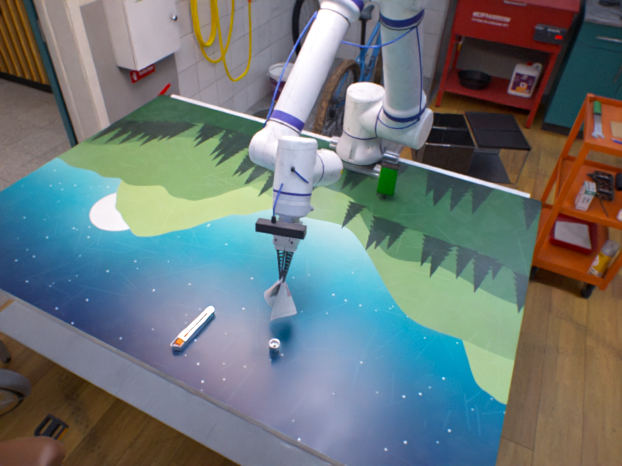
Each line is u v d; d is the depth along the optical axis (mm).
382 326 1398
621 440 1885
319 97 4091
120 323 1372
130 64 2428
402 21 1346
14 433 1822
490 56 4146
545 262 2379
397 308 1451
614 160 3493
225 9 3177
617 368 2140
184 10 2812
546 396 2023
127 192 1838
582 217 2155
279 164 1163
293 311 1307
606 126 2121
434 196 1889
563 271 2361
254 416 1175
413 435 1152
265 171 1978
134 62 2413
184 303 1436
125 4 2218
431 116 1793
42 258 1556
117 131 2180
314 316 1417
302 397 1218
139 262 1558
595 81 3371
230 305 1437
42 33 2271
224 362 1288
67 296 1440
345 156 1958
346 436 1145
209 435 1618
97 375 1772
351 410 1196
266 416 1176
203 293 1469
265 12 3655
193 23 2844
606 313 2383
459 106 4060
